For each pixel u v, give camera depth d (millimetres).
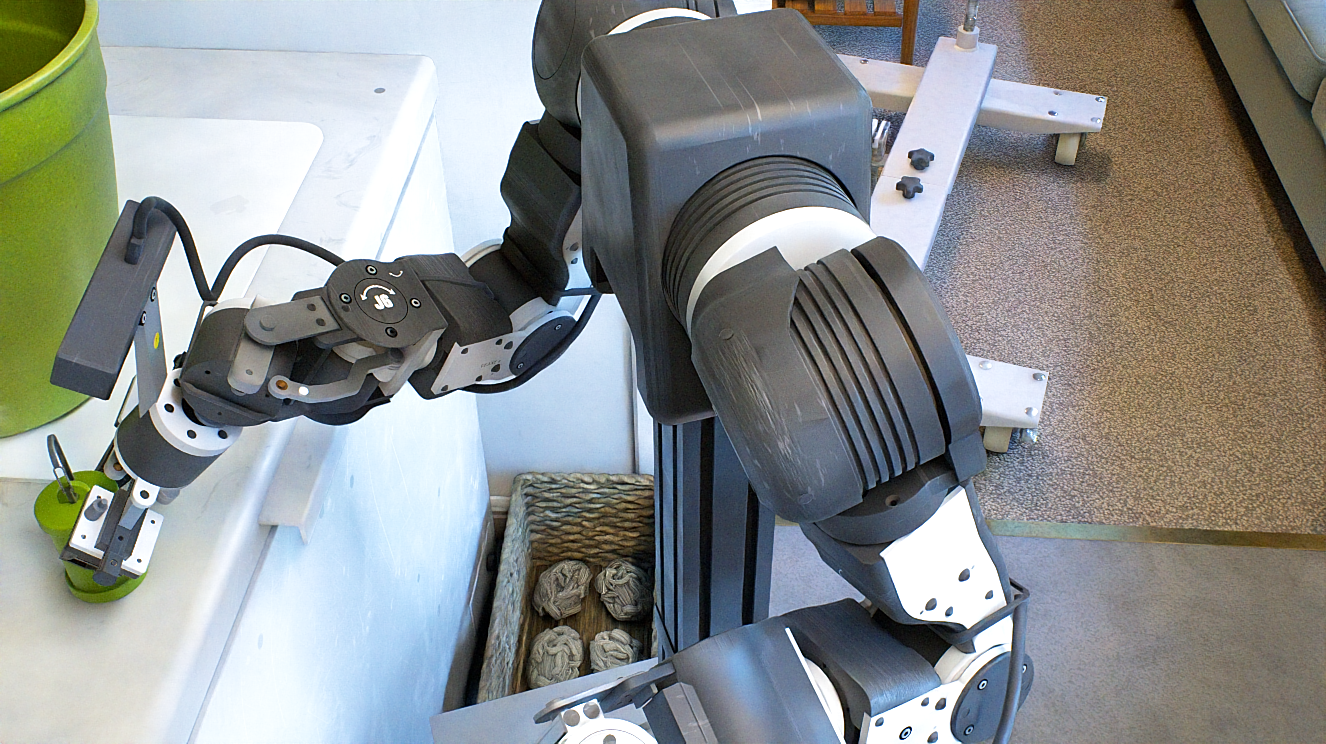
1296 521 2068
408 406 1410
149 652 859
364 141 1316
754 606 874
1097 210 2695
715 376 537
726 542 823
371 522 1286
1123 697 1830
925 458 555
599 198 684
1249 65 2694
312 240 1193
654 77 623
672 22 712
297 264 1166
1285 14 2457
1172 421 2236
